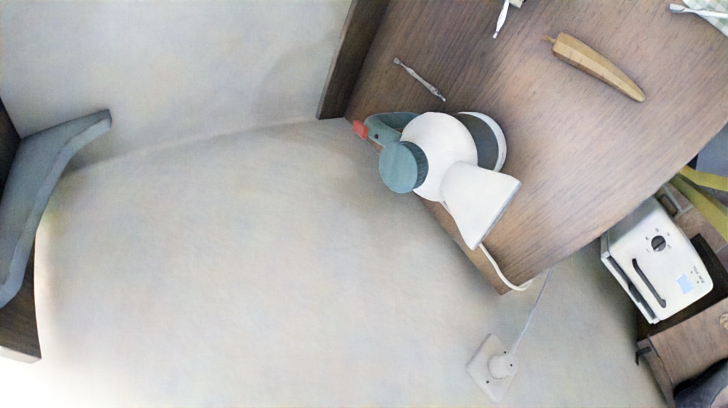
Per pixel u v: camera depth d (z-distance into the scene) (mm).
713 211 228
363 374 256
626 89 165
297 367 234
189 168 325
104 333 153
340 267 335
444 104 357
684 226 555
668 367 390
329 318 285
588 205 250
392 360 279
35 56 85
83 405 97
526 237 328
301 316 273
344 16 359
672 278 371
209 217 296
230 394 187
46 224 161
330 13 339
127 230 229
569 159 253
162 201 275
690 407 250
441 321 340
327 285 311
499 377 293
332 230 367
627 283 490
